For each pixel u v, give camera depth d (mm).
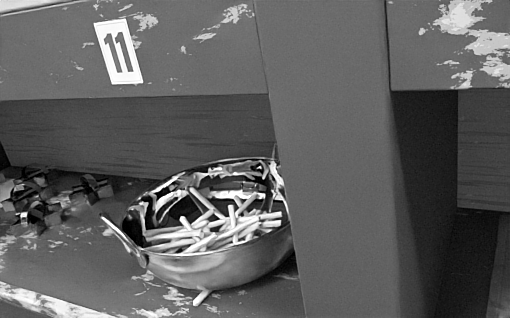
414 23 230
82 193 906
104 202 905
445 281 534
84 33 343
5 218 910
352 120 266
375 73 247
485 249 577
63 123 1042
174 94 327
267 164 735
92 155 1044
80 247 751
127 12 314
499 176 631
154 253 518
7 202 931
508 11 209
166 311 565
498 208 651
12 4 365
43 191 958
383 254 298
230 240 645
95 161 1049
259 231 704
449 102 521
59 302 599
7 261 746
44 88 394
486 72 225
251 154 822
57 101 1017
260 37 271
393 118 264
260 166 744
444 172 510
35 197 924
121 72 342
